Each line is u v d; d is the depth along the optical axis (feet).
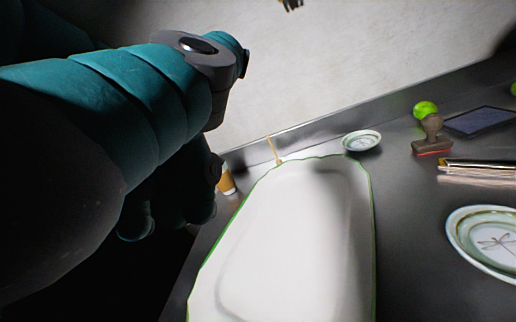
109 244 5.867
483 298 0.512
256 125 1.764
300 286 0.742
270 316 0.688
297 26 1.332
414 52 1.381
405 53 1.388
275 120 1.730
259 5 1.274
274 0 1.255
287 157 1.801
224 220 1.343
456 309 0.517
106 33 1.392
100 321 4.087
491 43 1.318
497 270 0.523
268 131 1.792
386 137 1.425
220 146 1.902
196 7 1.291
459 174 0.892
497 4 1.196
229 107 1.681
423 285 0.596
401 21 1.282
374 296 0.575
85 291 4.915
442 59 1.394
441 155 1.045
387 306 0.589
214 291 0.848
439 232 0.712
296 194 1.258
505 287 0.511
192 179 0.220
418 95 1.495
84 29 1.381
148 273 5.035
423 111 1.336
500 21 1.244
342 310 0.598
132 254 6.125
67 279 4.660
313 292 0.704
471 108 1.299
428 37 1.324
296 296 0.715
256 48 1.420
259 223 1.157
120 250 6.118
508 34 1.282
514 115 1.019
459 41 1.324
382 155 1.262
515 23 1.245
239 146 1.855
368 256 0.696
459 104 1.403
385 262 0.704
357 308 0.579
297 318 0.650
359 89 1.549
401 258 0.692
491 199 0.731
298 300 0.700
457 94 1.474
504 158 0.860
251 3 1.269
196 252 1.168
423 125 1.032
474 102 1.345
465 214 0.677
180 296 0.930
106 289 4.653
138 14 1.322
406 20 1.277
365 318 0.544
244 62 0.182
